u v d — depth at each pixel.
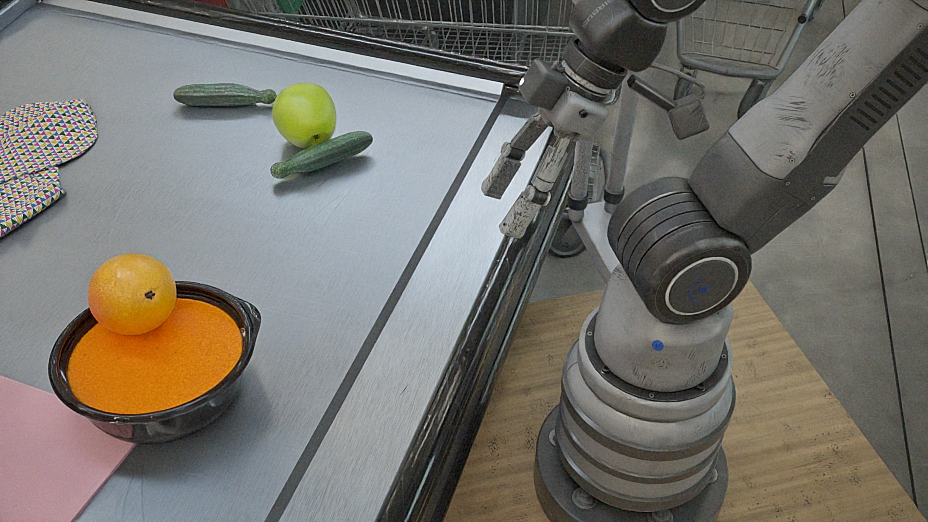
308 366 0.897
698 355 0.786
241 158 1.155
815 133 0.686
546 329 1.173
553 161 0.641
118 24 1.411
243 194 1.101
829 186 0.719
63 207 1.079
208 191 1.104
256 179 1.123
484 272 1.020
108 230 1.048
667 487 0.875
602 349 0.831
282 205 1.085
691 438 0.831
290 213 1.074
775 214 0.725
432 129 1.208
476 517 0.967
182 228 1.052
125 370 0.824
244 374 0.889
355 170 1.139
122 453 0.814
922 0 0.644
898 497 0.992
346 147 1.133
